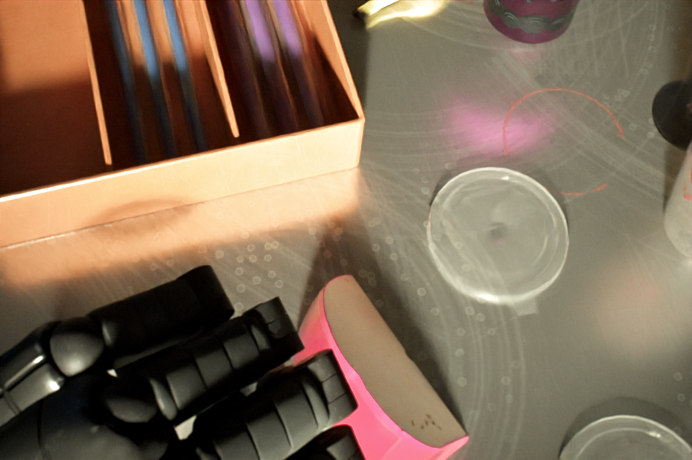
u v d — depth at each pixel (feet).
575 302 2.410
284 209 2.500
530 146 2.632
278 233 2.465
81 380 0.873
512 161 2.605
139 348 0.910
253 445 0.882
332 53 2.585
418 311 2.378
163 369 0.882
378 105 2.674
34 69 2.662
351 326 2.233
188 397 0.882
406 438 2.070
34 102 2.609
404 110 2.670
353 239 2.467
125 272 2.391
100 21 2.754
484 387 2.291
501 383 2.298
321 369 0.951
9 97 2.613
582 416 2.268
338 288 2.322
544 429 2.248
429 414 2.185
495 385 2.295
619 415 2.273
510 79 2.740
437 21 2.830
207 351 0.910
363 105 2.671
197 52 2.717
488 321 2.374
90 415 0.846
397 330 2.351
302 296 2.383
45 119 2.584
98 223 2.440
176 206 2.477
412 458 2.096
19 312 2.327
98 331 0.892
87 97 2.625
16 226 2.355
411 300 2.392
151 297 0.934
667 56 2.808
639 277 2.453
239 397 1.034
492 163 2.599
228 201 2.503
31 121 2.579
